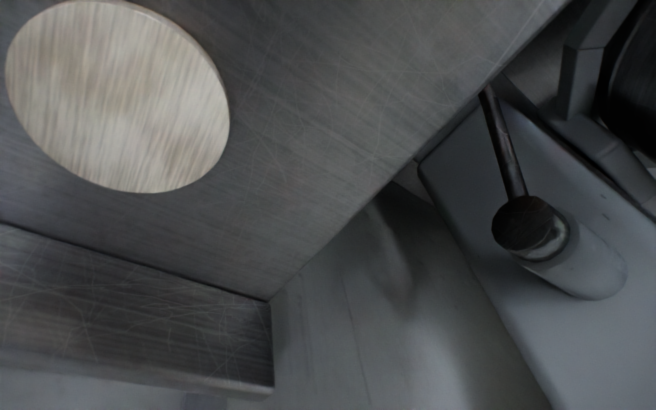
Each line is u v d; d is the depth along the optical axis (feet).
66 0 0.393
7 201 0.547
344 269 1.386
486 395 1.405
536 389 1.707
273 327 0.980
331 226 0.674
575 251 0.767
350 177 0.605
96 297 0.575
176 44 0.409
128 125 0.463
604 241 0.869
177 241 0.647
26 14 0.397
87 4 0.373
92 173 0.501
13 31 0.405
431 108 0.540
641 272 0.877
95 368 0.520
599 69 1.180
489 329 1.836
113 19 0.385
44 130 0.453
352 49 0.468
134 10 0.382
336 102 0.513
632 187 1.281
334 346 1.074
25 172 0.520
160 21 0.393
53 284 0.549
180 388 0.595
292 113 0.515
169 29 0.398
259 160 0.559
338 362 1.041
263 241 0.676
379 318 1.311
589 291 0.879
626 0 1.045
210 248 0.670
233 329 0.693
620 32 1.127
